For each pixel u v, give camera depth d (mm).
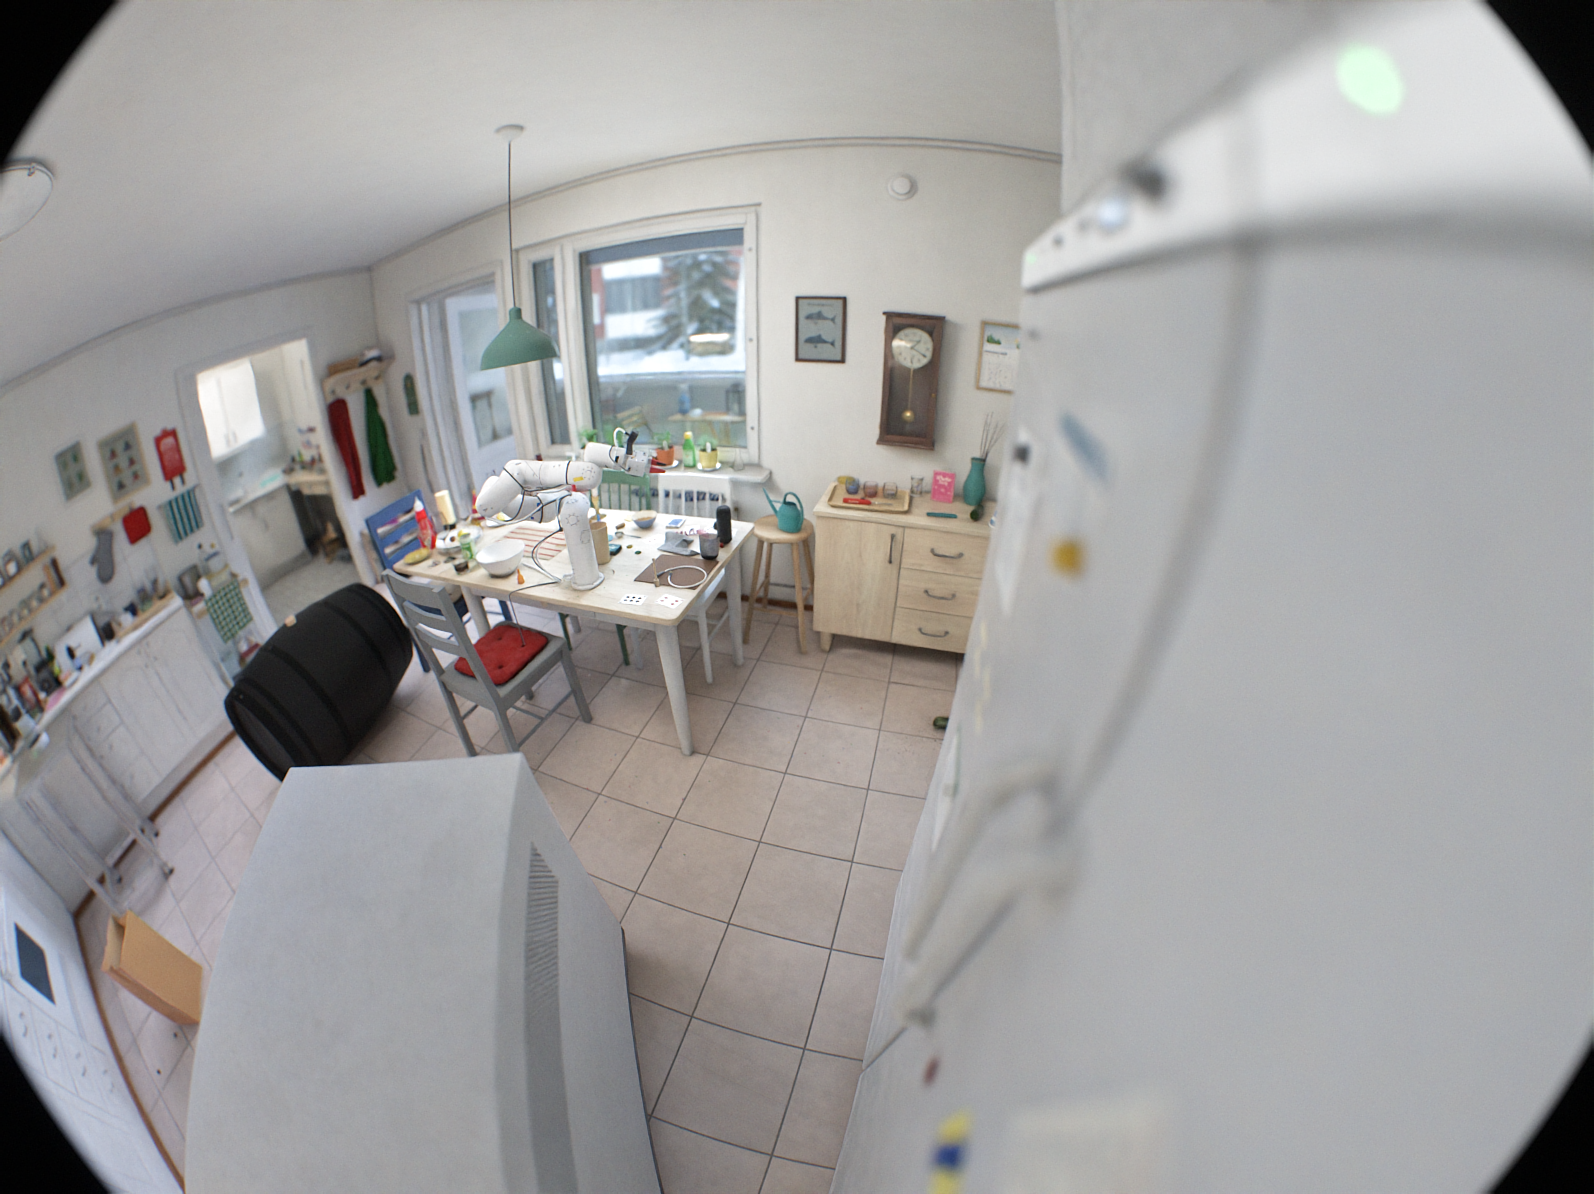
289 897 472
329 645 1610
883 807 1824
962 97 1123
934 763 2007
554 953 711
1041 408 488
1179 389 185
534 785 871
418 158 1111
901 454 2401
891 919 1427
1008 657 539
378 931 487
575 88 979
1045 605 414
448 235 2237
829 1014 1157
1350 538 81
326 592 3125
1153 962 131
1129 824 189
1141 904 156
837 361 2230
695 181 1903
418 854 620
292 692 1384
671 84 1075
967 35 733
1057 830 298
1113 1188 73
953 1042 340
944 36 759
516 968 549
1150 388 218
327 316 2234
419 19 385
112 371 761
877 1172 377
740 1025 1123
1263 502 124
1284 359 105
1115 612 256
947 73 970
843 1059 1036
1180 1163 57
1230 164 103
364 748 1858
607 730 2134
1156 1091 89
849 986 1234
